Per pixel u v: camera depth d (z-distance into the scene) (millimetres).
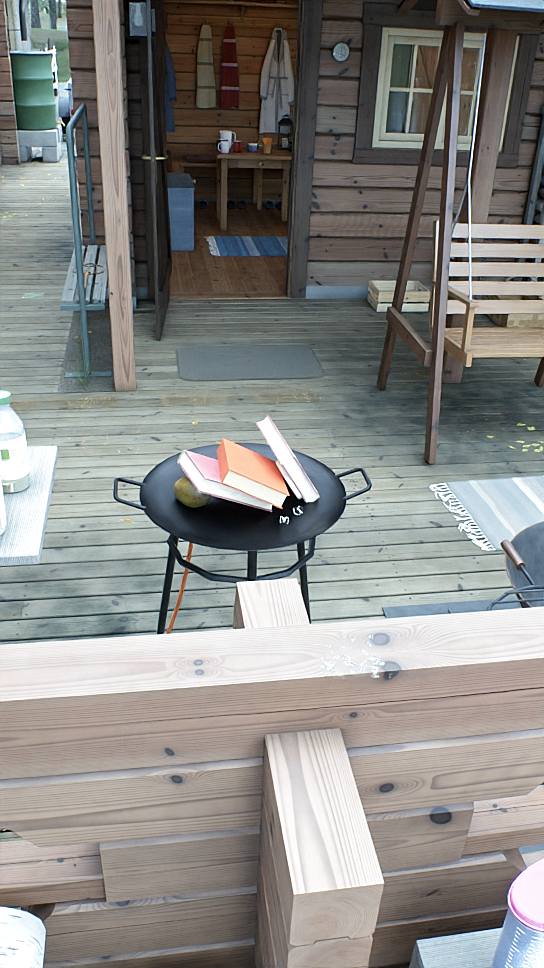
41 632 2464
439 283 3246
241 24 7461
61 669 1094
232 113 7875
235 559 2839
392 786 1255
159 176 4447
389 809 1285
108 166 3496
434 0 3233
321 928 985
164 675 1093
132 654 1126
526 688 1184
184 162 7686
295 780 1080
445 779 1267
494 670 1153
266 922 1231
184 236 6450
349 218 5307
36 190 8509
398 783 1253
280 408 3948
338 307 5393
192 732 1122
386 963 1545
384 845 1335
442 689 1156
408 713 1171
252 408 3935
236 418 3831
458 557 2906
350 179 5176
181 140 7932
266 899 1231
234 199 8310
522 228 3671
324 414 3911
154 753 1132
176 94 7707
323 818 1029
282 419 3843
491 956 1229
